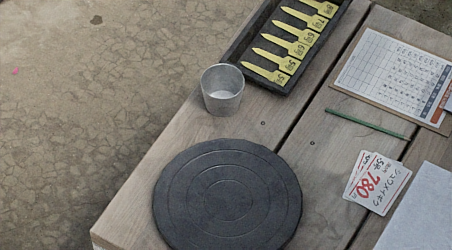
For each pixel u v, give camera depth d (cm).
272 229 182.6
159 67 302.7
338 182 190.4
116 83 299.7
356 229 185.6
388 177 190.7
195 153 190.6
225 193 186.3
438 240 158.9
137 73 301.6
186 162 189.6
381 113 198.3
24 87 298.9
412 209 161.7
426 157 193.2
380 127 196.0
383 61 204.3
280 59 204.2
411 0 316.4
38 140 289.5
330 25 204.9
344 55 205.5
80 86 299.1
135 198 188.5
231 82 198.7
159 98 297.1
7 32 309.4
